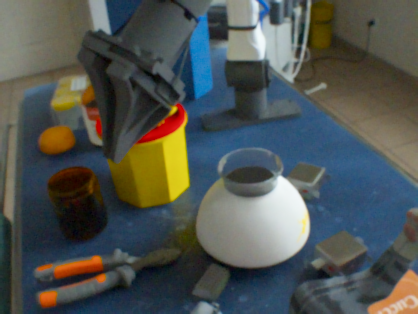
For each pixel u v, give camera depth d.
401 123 2.311
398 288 0.501
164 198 0.687
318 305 0.357
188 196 0.705
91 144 0.863
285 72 2.268
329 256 0.537
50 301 0.511
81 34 3.168
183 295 0.539
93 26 2.795
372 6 2.829
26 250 0.623
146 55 0.376
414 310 0.472
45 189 0.747
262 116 0.880
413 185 0.684
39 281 0.546
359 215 0.636
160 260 0.577
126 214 0.678
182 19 0.399
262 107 0.875
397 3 2.596
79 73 3.249
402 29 2.620
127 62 0.361
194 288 0.535
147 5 0.397
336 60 3.097
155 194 0.679
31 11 3.085
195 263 0.583
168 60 0.404
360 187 0.690
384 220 0.623
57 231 0.654
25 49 3.192
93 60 0.372
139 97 0.421
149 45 0.390
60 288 0.524
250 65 0.800
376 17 2.822
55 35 3.234
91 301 0.539
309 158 0.769
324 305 0.357
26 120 0.975
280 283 0.544
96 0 2.673
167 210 0.679
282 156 0.780
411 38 2.567
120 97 0.393
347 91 2.672
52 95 1.080
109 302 0.537
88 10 2.921
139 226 0.653
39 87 1.131
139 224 0.656
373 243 0.587
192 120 0.914
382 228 0.610
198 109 0.954
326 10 3.149
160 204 0.693
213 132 0.867
